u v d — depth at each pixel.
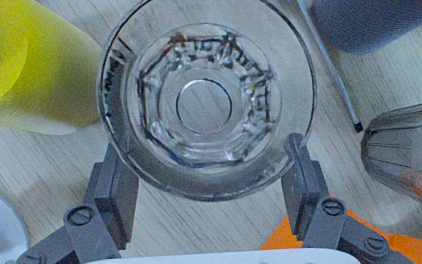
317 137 0.250
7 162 0.186
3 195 0.188
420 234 0.298
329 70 0.244
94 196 0.118
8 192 0.189
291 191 0.161
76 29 0.150
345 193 0.266
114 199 0.123
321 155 0.254
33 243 0.199
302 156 0.154
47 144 0.193
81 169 0.202
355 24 0.196
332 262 0.115
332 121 0.252
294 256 0.113
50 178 0.197
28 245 0.195
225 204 0.237
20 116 0.118
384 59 0.256
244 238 0.246
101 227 0.114
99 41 0.192
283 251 0.114
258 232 0.249
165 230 0.227
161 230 0.226
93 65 0.158
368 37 0.203
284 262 0.111
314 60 0.239
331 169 0.259
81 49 0.143
